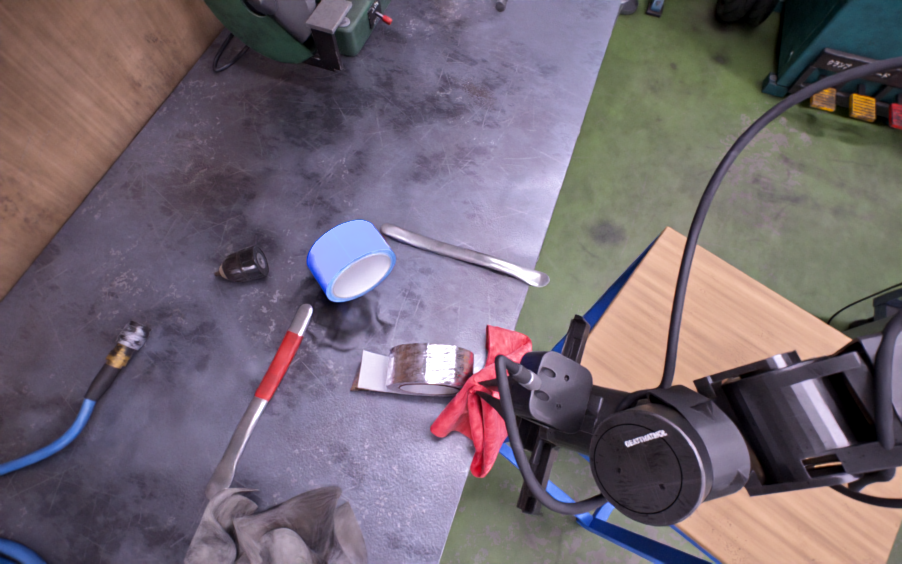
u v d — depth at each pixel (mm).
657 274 555
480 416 443
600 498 264
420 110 675
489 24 748
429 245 576
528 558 1180
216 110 673
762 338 524
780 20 1992
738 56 1904
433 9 762
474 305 553
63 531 455
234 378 516
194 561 395
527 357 296
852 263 1523
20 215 545
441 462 482
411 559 447
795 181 1654
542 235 592
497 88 693
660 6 1975
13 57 486
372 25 723
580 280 1494
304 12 573
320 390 511
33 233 566
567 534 1202
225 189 617
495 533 1202
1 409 501
